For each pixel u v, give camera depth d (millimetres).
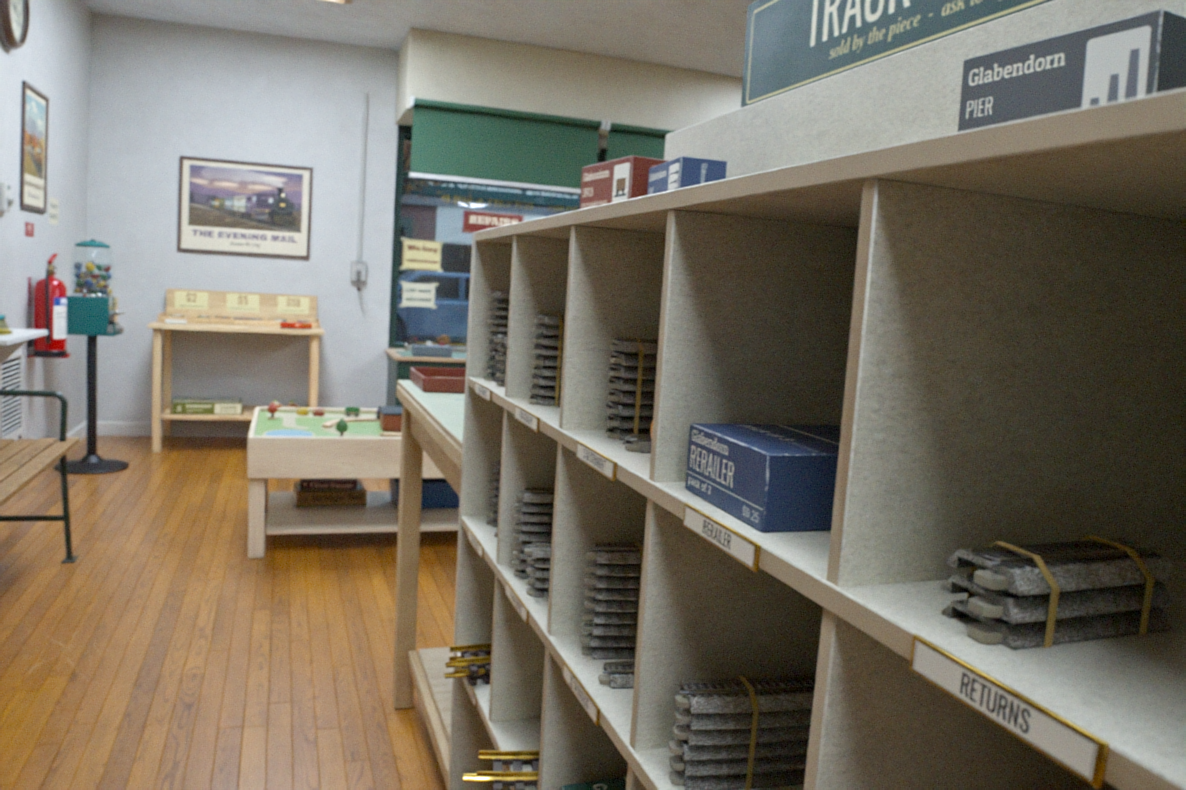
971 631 391
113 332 4585
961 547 478
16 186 3989
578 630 948
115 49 5381
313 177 5860
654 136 5930
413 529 2246
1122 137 299
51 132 4542
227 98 5628
